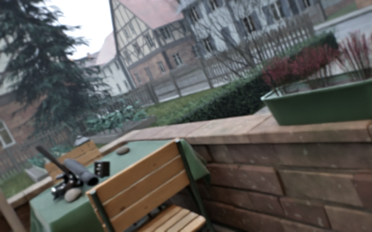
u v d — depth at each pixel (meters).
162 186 1.273
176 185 1.313
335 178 1.226
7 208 2.151
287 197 1.513
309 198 1.400
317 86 1.250
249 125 1.568
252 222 1.844
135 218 1.216
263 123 1.498
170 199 2.715
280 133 1.298
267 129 1.387
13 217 2.165
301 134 1.213
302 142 1.232
